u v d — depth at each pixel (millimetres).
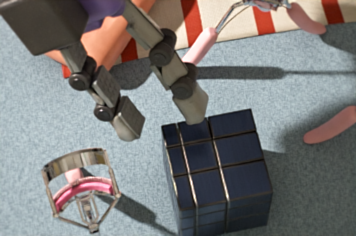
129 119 608
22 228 657
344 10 724
